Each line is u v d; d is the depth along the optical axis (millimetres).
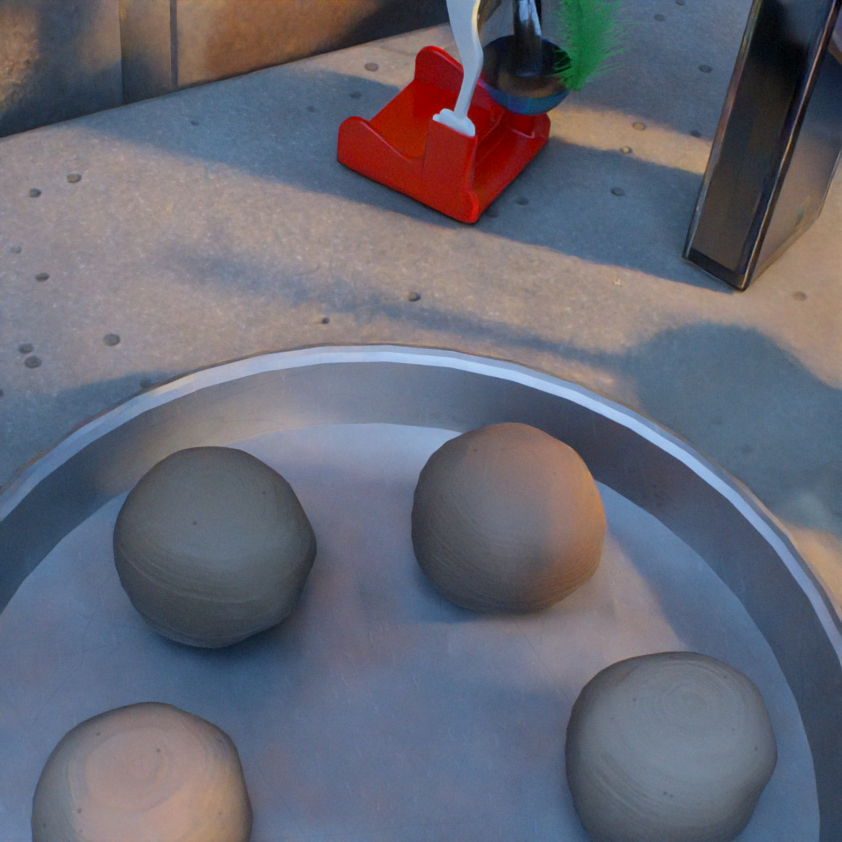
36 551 357
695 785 299
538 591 342
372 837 322
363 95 484
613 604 365
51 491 356
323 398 388
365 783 330
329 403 389
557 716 344
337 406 390
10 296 416
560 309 430
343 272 432
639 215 458
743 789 303
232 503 328
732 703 307
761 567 361
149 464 376
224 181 453
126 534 331
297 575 334
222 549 323
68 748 292
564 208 457
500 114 458
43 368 401
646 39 515
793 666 353
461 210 443
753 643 361
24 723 332
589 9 413
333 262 435
